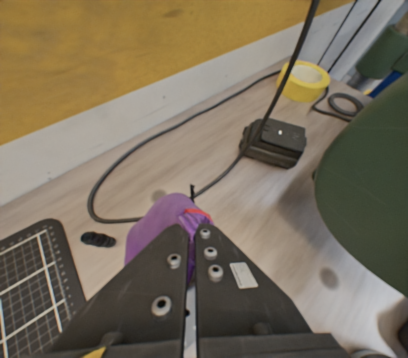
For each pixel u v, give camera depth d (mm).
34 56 165
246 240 239
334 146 126
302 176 299
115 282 60
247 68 421
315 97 399
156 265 69
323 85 378
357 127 108
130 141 311
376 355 176
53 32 163
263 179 290
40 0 145
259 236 243
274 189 282
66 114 220
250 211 260
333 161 133
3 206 239
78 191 257
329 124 372
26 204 243
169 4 212
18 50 156
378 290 219
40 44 163
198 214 114
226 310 51
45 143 227
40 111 199
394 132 96
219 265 70
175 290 57
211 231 99
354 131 110
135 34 210
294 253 235
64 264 207
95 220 233
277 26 387
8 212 236
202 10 245
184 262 71
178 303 52
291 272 223
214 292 57
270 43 414
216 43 303
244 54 376
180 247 82
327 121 376
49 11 153
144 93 275
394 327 201
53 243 218
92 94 224
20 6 141
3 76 161
